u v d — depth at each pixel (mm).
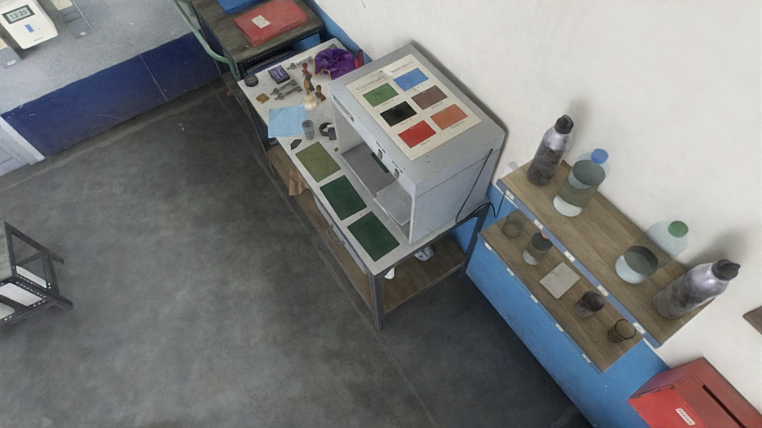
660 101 990
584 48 1094
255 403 2254
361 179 1933
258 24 2404
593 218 1256
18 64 2592
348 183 1947
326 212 1939
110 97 3068
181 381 2321
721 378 1232
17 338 2465
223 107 3297
